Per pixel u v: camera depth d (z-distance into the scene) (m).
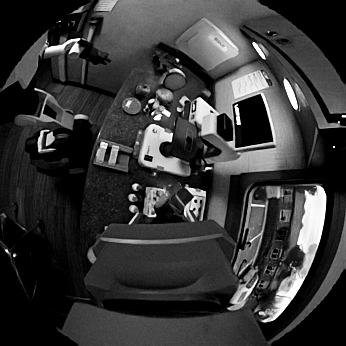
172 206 0.143
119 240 0.071
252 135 0.206
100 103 1.094
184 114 0.588
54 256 0.657
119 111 0.433
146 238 0.074
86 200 0.355
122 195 0.440
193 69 0.741
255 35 0.168
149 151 0.460
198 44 0.440
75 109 0.913
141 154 0.446
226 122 0.251
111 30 0.304
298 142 0.310
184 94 0.663
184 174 0.563
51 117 0.352
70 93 0.830
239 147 0.231
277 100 0.388
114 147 0.397
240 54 0.473
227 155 0.369
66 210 0.873
